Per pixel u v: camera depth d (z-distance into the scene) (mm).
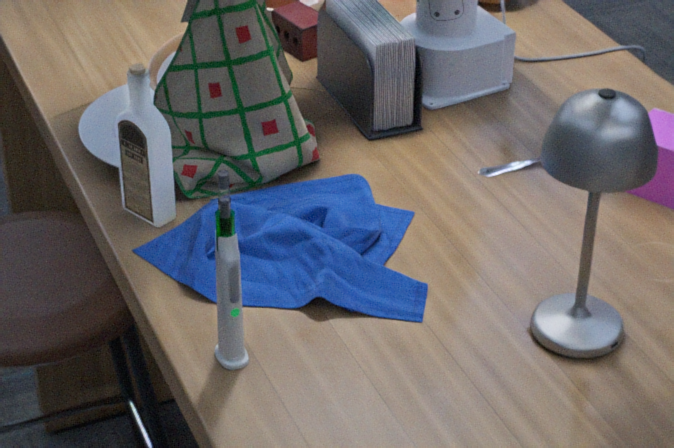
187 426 2673
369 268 1505
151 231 1590
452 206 1636
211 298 1480
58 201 2381
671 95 1860
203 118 1654
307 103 1837
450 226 1602
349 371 1389
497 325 1451
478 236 1585
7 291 1927
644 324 1454
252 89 1623
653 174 1303
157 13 2058
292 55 1946
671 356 1411
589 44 1982
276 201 1640
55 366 2562
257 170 1650
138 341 1968
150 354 2638
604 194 1659
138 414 2332
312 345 1423
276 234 1534
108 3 2086
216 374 1384
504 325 1451
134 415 2334
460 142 1757
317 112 1818
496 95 1858
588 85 1882
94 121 1738
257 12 1599
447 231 1593
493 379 1380
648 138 1285
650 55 3955
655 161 1298
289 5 1964
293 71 1911
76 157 1722
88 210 1643
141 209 1599
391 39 1712
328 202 1625
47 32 2006
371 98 1727
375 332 1441
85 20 2038
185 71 1661
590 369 1393
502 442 1306
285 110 1641
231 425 1323
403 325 1450
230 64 1615
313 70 1913
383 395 1360
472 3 1804
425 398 1356
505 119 1805
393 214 1619
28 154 2311
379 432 1316
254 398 1355
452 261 1545
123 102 1782
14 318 1878
